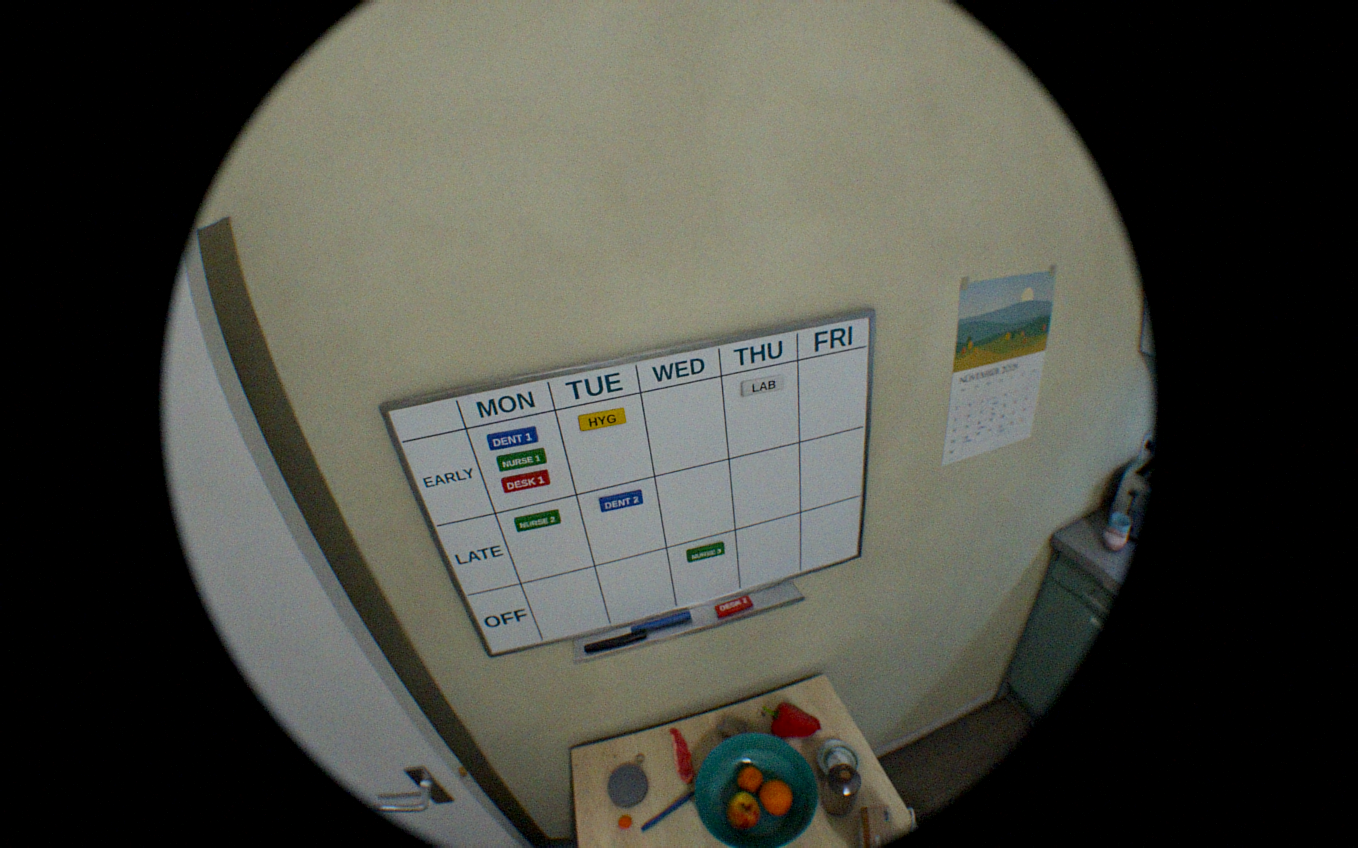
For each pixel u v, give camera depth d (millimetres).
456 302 638
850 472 892
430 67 523
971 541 1092
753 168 659
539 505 768
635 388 730
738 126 633
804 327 752
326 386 635
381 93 520
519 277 645
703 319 727
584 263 657
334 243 572
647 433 764
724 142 637
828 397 817
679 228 668
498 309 654
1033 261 830
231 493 462
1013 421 971
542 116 576
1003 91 689
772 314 749
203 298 407
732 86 611
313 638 554
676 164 635
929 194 732
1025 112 712
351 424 663
